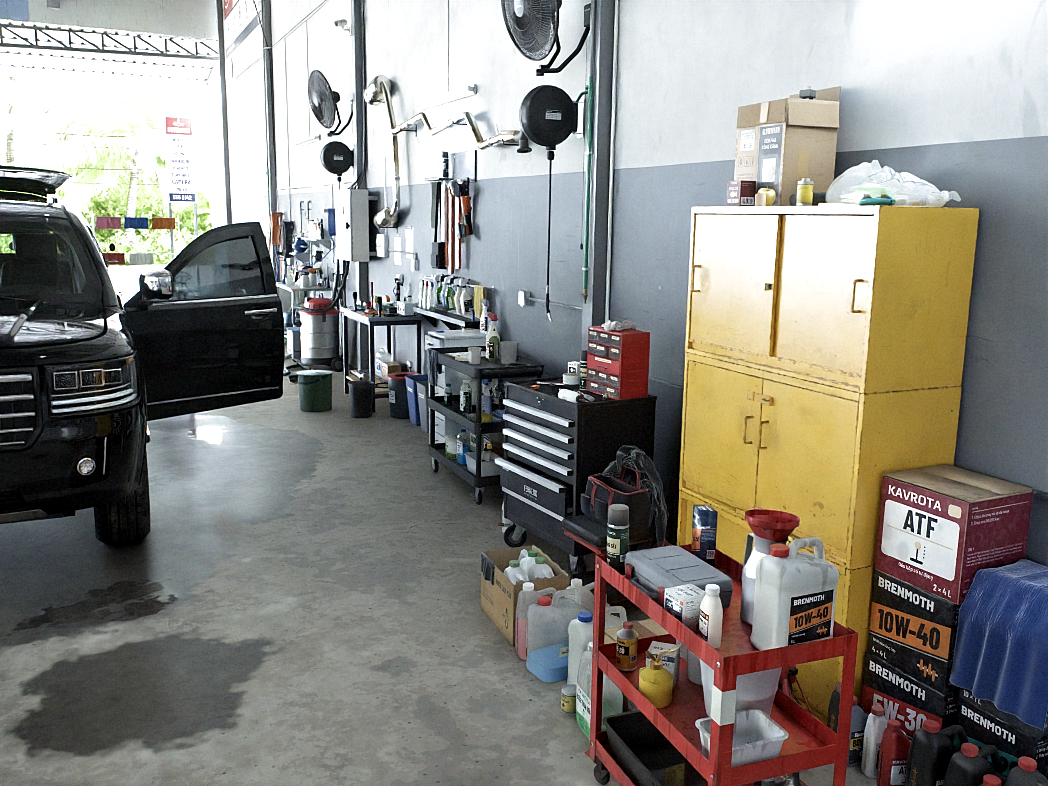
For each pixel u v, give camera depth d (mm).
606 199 5318
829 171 3622
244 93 16713
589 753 2926
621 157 5193
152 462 6597
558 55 5790
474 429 5633
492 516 5538
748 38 4152
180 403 5758
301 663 3687
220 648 3802
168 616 4094
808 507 3306
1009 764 2761
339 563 4750
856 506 3100
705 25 4427
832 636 2317
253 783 2907
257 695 3437
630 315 5215
